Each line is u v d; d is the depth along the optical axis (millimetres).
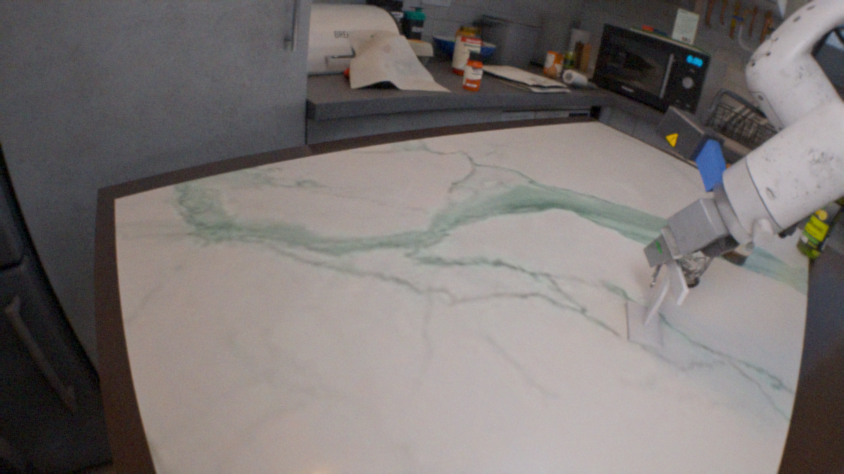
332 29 963
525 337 363
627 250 523
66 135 498
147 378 260
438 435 268
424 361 327
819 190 209
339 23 978
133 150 595
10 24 355
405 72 973
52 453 668
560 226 554
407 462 246
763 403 295
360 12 1039
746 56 1346
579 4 1940
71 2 404
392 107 857
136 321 305
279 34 662
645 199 695
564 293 425
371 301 381
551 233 534
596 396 307
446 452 256
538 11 1792
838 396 295
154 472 200
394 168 646
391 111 861
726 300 445
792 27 224
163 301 333
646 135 1405
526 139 881
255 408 263
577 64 1891
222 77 639
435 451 256
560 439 270
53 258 565
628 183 752
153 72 554
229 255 407
